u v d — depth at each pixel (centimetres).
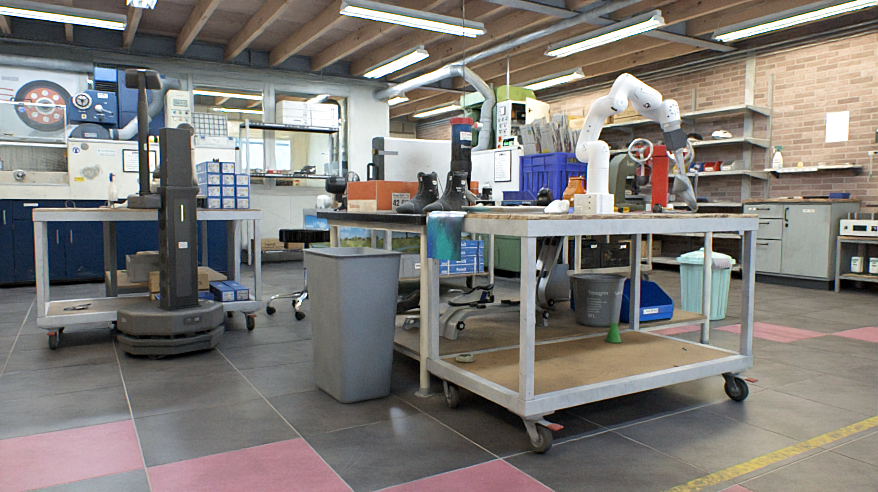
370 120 943.2
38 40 680.1
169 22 704.2
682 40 687.3
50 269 599.8
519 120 759.0
